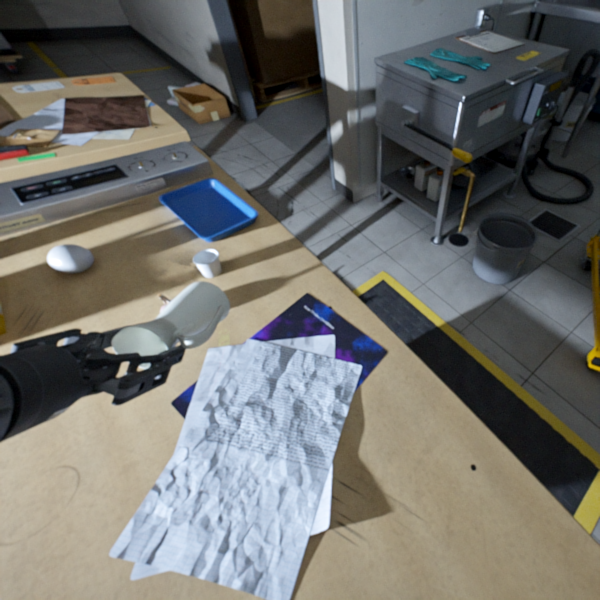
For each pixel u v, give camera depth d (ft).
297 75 12.547
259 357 2.556
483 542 1.941
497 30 8.742
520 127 7.146
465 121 5.811
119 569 1.891
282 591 1.816
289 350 2.593
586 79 8.160
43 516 2.035
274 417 2.287
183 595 1.825
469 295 6.593
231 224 3.525
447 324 6.126
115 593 1.844
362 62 6.675
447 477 2.105
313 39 12.370
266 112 11.582
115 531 1.977
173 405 2.353
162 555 1.907
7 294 2.944
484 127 6.281
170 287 2.991
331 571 1.857
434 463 2.146
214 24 9.590
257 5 10.811
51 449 2.226
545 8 8.972
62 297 2.923
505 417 5.126
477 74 6.056
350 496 2.036
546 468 4.760
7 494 2.105
